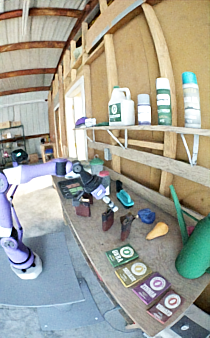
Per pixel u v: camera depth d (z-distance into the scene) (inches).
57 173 15.30
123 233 20.13
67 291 12.98
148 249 18.14
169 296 8.58
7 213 12.81
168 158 25.32
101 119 57.46
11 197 19.96
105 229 23.48
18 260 13.65
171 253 16.09
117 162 49.42
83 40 50.21
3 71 115.57
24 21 42.38
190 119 14.39
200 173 18.67
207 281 8.16
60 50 109.44
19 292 10.94
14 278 13.34
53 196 105.09
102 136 59.55
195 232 11.52
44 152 185.74
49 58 121.61
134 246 19.34
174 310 6.15
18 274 13.28
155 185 35.32
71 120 97.72
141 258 16.60
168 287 10.28
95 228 24.81
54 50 106.51
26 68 130.58
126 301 9.77
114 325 17.43
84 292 31.52
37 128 231.60
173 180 29.23
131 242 20.35
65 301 11.16
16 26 48.44
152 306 8.12
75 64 67.45
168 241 18.83
